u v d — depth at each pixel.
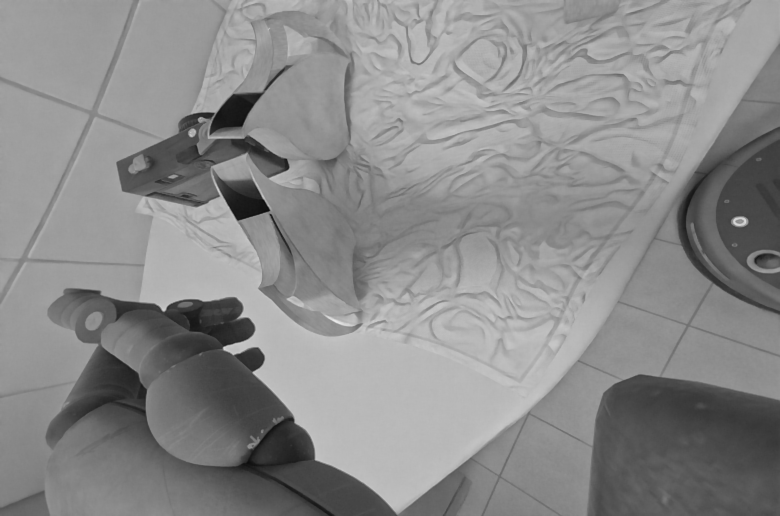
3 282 0.473
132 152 0.514
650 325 1.013
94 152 0.483
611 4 0.239
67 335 0.554
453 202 0.297
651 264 1.028
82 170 0.481
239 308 0.197
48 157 0.453
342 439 0.307
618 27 0.272
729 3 0.253
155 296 0.400
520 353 0.266
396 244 0.310
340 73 0.317
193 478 0.101
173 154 0.321
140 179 0.331
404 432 0.290
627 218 0.254
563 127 0.275
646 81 0.261
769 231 0.782
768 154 0.800
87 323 0.143
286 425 0.115
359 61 0.346
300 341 0.332
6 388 0.530
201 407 0.111
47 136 0.446
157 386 0.120
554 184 0.272
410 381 0.293
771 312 0.941
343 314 0.319
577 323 0.257
